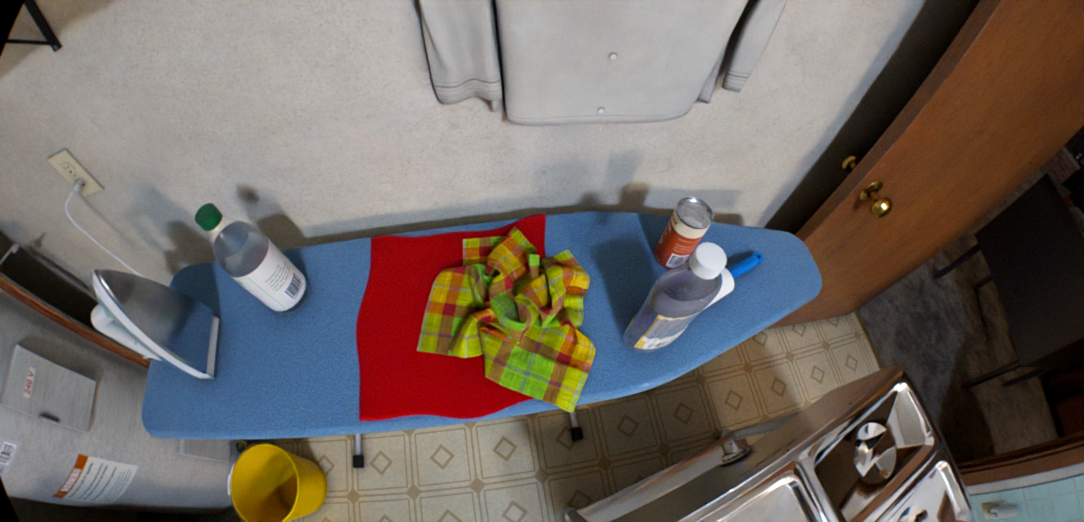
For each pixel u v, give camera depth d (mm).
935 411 1371
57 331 478
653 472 1257
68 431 436
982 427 1315
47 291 608
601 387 564
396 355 567
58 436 407
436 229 692
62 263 555
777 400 1405
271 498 1042
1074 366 1204
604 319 621
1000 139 561
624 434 1322
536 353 576
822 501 460
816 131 726
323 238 753
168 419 464
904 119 539
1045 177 992
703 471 1112
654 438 1319
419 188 690
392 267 644
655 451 1295
